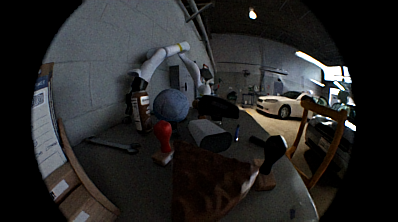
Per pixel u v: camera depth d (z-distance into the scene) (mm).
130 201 78
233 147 203
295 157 1014
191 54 1333
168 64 752
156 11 393
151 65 374
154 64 385
